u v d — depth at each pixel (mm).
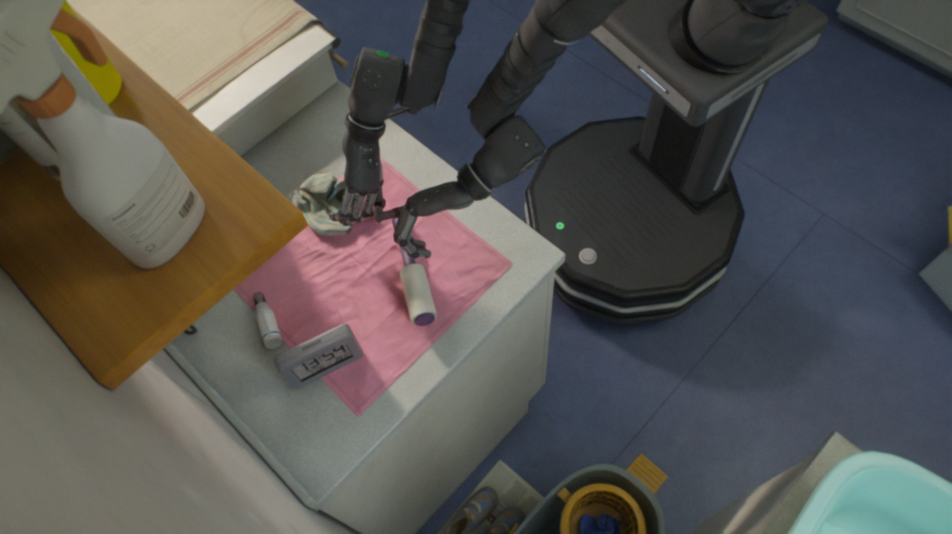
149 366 898
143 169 545
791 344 2019
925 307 2050
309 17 1434
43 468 334
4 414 349
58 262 625
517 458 1910
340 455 1136
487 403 1540
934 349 1992
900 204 2210
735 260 2149
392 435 1175
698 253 1881
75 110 478
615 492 1585
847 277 2105
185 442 686
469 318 1234
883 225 2179
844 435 1896
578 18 865
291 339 1231
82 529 315
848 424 1909
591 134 2076
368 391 1181
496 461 1909
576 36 892
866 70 2459
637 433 1925
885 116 2366
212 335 1243
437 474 1601
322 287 1275
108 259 624
